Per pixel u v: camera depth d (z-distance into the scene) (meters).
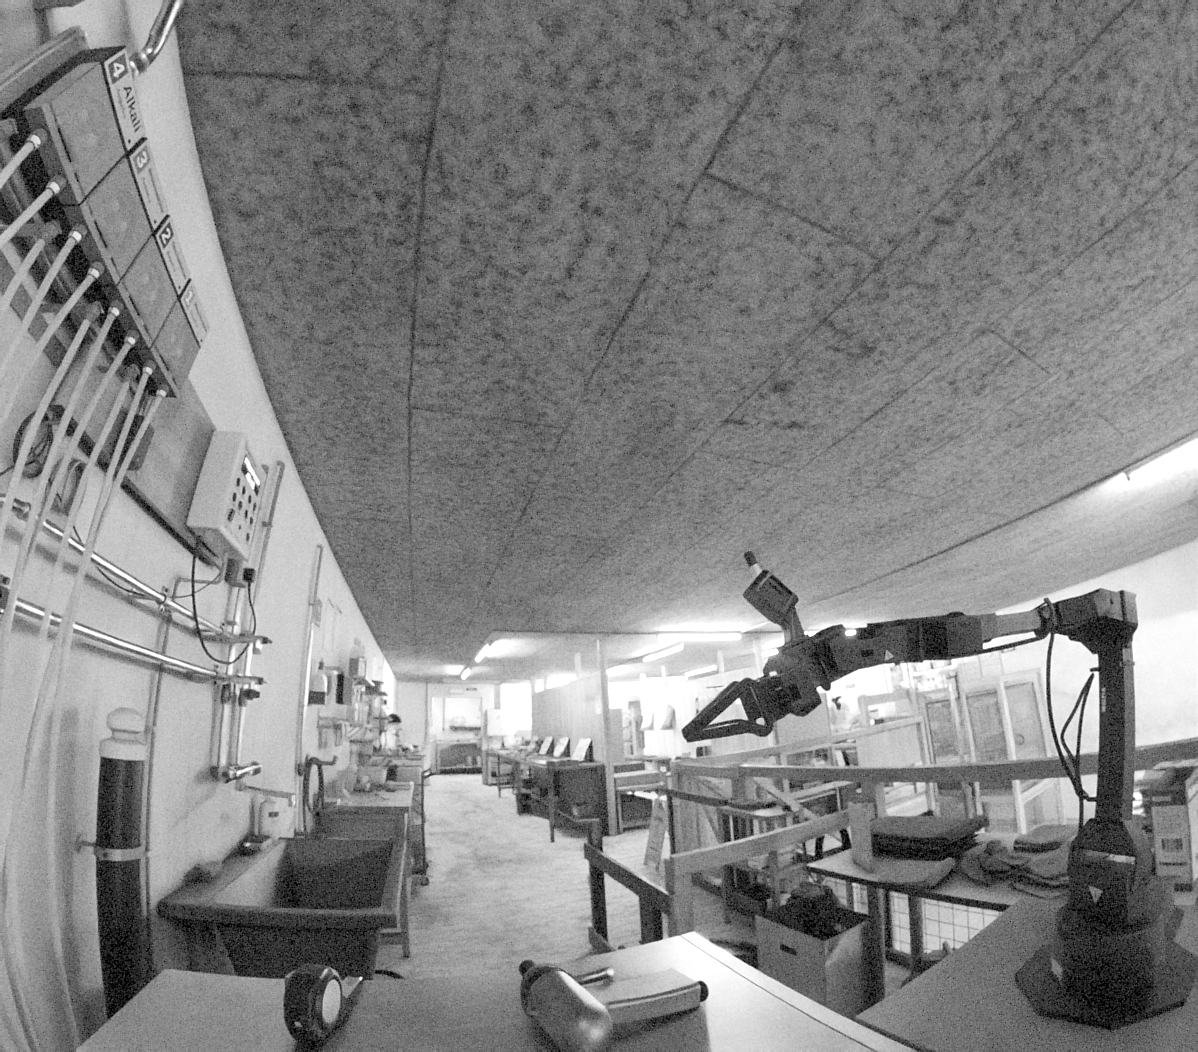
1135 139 0.577
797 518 2.620
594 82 0.678
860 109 0.695
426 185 0.841
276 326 1.128
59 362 0.456
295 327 1.145
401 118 0.701
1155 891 0.314
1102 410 1.593
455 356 1.336
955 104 0.645
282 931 0.776
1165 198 0.675
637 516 2.482
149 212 0.463
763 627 5.885
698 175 0.860
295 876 1.300
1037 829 1.174
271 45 0.520
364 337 1.221
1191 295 0.925
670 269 1.095
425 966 1.968
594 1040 0.290
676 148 0.804
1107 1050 0.180
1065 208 0.799
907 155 0.770
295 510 1.866
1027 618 0.416
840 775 2.222
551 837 4.819
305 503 2.019
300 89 0.606
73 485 0.531
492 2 0.534
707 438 1.827
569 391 1.528
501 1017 0.360
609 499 2.281
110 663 0.640
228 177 0.723
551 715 7.621
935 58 0.572
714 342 1.341
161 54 0.434
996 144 0.702
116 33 0.323
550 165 0.831
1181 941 0.248
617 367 1.432
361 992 0.379
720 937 2.245
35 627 0.452
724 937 2.238
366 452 1.762
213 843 0.991
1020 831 3.624
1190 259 0.808
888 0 0.496
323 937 0.805
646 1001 0.349
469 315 1.196
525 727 10.897
